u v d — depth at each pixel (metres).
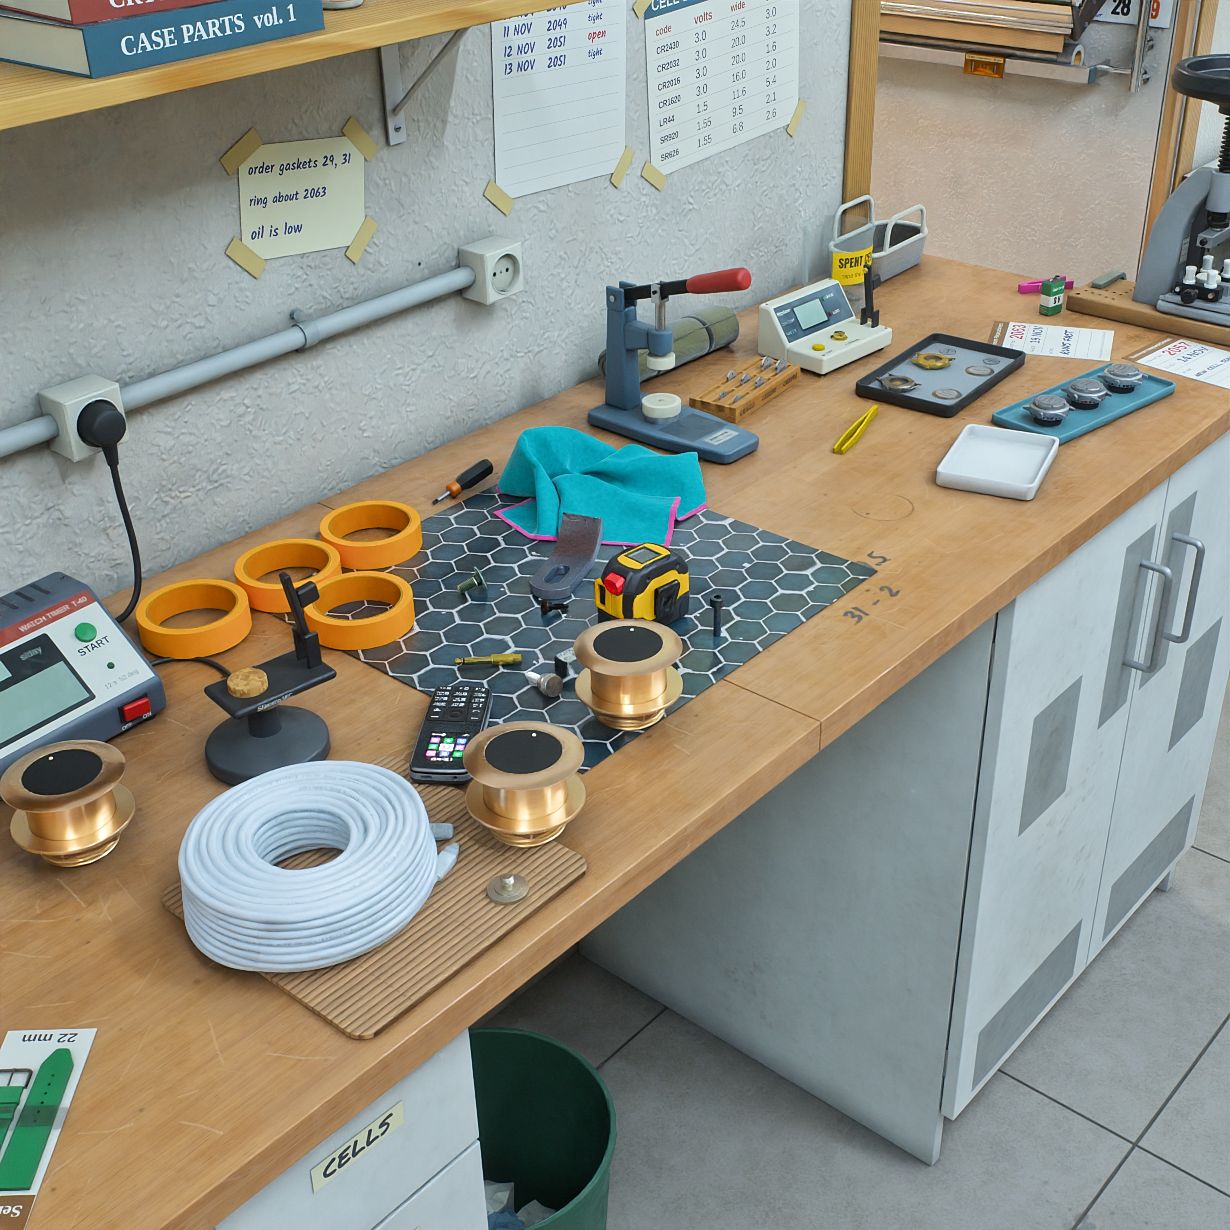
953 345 1.933
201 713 1.286
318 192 1.503
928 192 3.369
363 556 1.478
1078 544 1.546
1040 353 1.914
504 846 1.121
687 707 1.274
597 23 1.714
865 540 1.513
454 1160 1.085
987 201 3.284
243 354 1.471
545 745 1.113
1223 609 2.043
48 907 1.083
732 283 1.580
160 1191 0.875
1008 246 3.293
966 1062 1.847
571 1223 1.538
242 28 1.174
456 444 1.731
